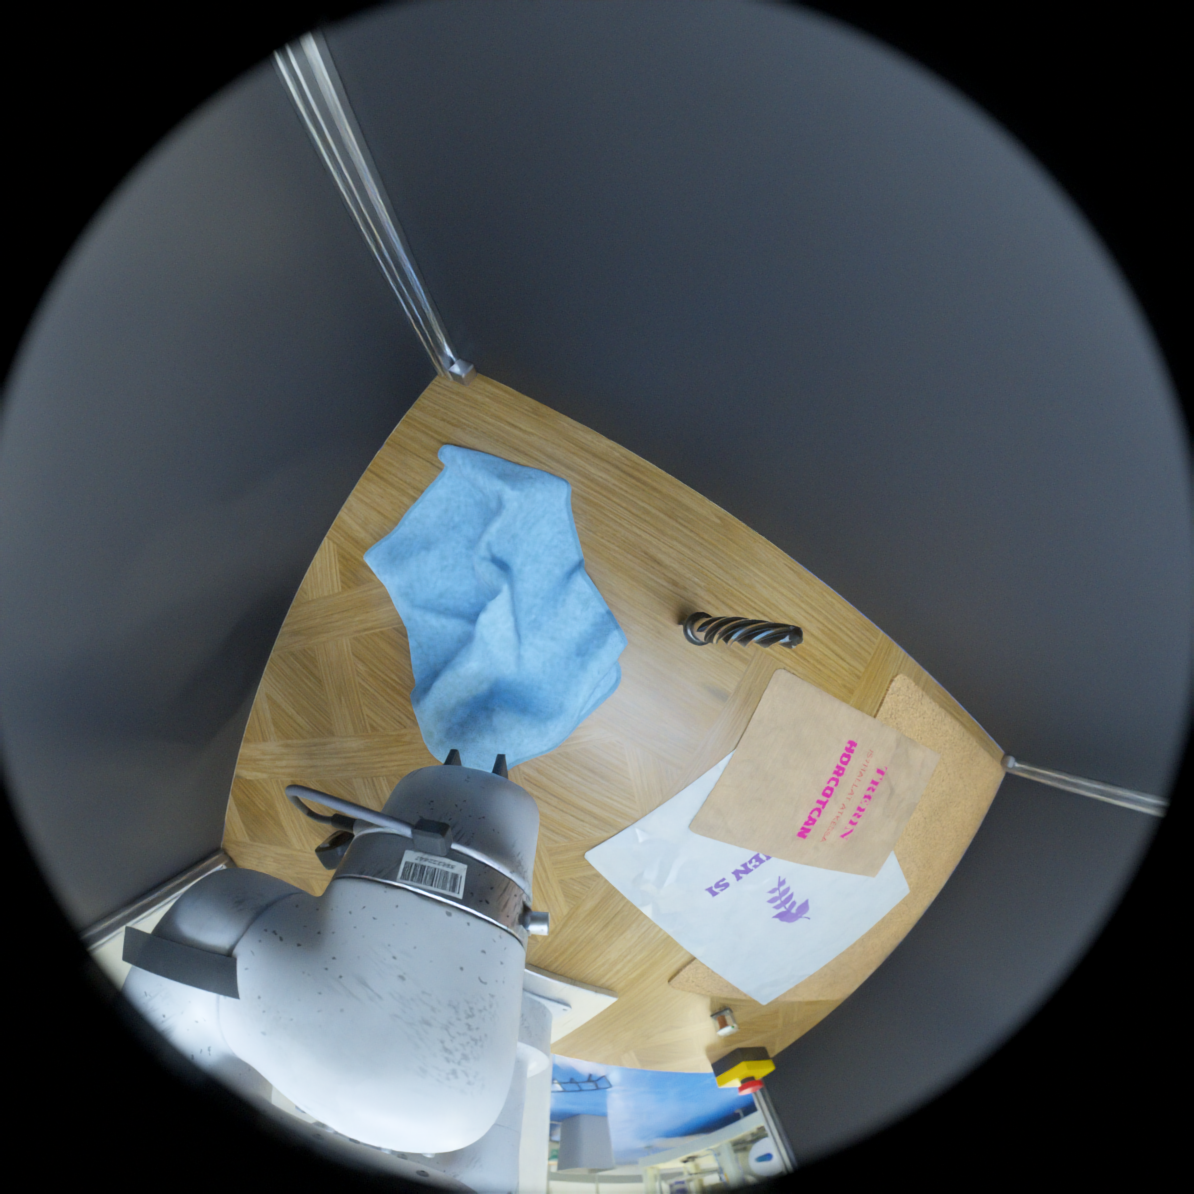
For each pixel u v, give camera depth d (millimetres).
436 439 310
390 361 249
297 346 161
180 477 129
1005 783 282
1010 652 165
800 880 276
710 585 304
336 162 78
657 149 67
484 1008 55
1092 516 57
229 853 261
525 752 265
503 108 61
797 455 188
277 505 223
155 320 64
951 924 214
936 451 114
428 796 132
